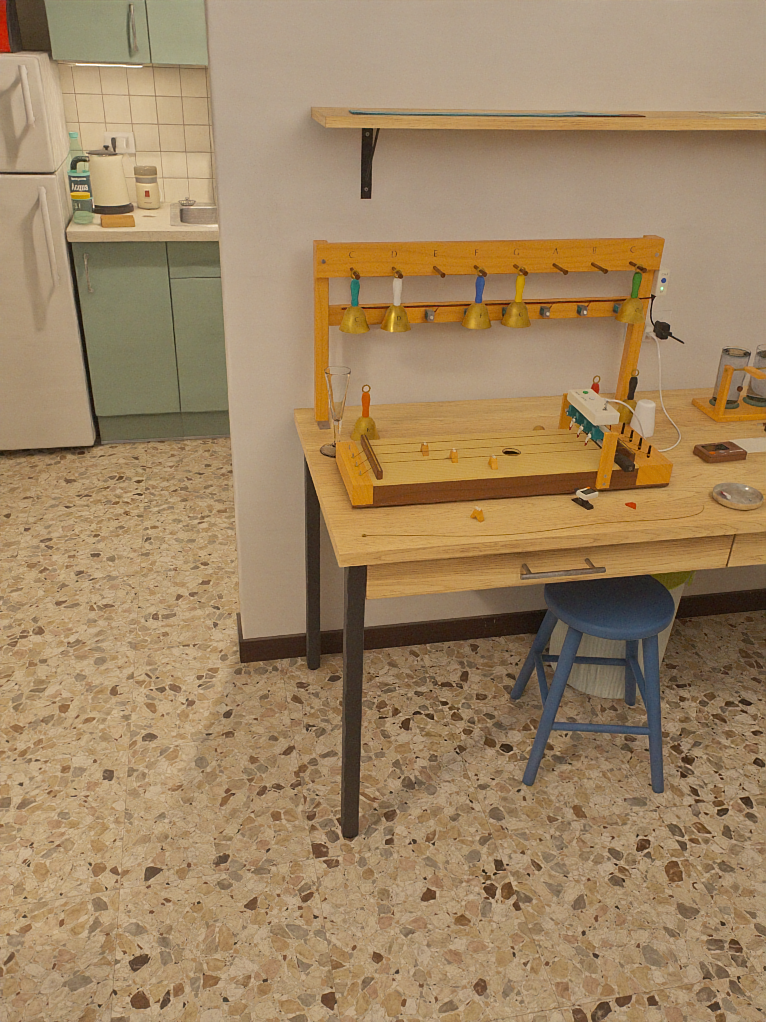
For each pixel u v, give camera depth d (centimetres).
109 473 346.5
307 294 201.0
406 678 242.2
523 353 219.1
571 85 191.2
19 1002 160.7
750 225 215.2
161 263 334.5
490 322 194.3
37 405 346.1
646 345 225.1
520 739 222.8
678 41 191.4
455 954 170.9
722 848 195.3
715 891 185.5
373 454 171.8
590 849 193.6
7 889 180.9
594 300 206.0
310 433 199.4
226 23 172.7
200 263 337.4
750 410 215.3
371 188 192.5
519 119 172.9
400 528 162.5
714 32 192.1
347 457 175.8
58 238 318.7
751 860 192.8
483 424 207.0
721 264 218.6
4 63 290.6
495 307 202.0
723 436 204.8
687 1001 164.5
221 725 223.9
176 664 244.7
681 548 173.3
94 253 328.1
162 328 346.3
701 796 208.3
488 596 253.9
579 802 205.3
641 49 190.6
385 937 173.5
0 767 209.7
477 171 195.7
